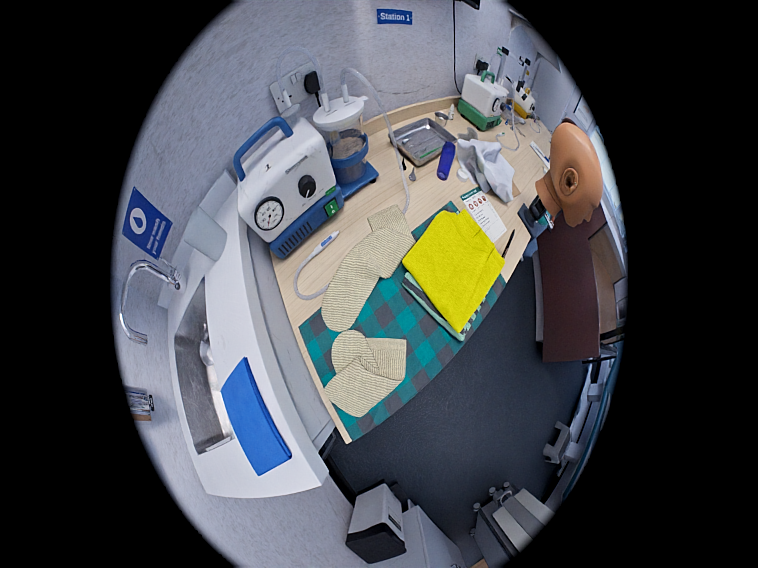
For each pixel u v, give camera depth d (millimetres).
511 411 766
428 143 459
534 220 314
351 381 290
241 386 175
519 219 357
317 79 256
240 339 209
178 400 179
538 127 559
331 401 293
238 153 191
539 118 598
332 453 873
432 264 318
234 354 203
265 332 239
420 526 439
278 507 314
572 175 104
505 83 472
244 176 232
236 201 301
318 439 220
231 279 241
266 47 130
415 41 259
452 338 306
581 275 380
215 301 235
